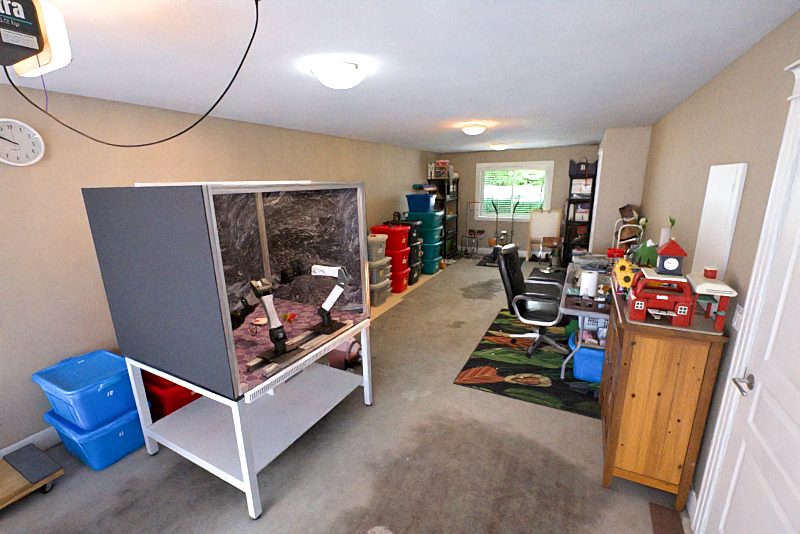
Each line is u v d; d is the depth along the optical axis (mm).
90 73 1990
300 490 2113
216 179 3440
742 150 1759
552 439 2485
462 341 4025
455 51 1784
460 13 1375
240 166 3664
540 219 7673
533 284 6105
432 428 2622
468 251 8772
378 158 6051
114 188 1786
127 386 2356
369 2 1276
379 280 5183
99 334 2700
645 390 1867
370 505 2006
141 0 1221
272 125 3948
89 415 2185
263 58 1826
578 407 2816
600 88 2579
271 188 1788
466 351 3789
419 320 4655
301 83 2304
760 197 1529
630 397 1909
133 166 2796
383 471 2241
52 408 2487
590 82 2411
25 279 2302
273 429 2295
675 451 1869
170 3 1247
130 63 1847
